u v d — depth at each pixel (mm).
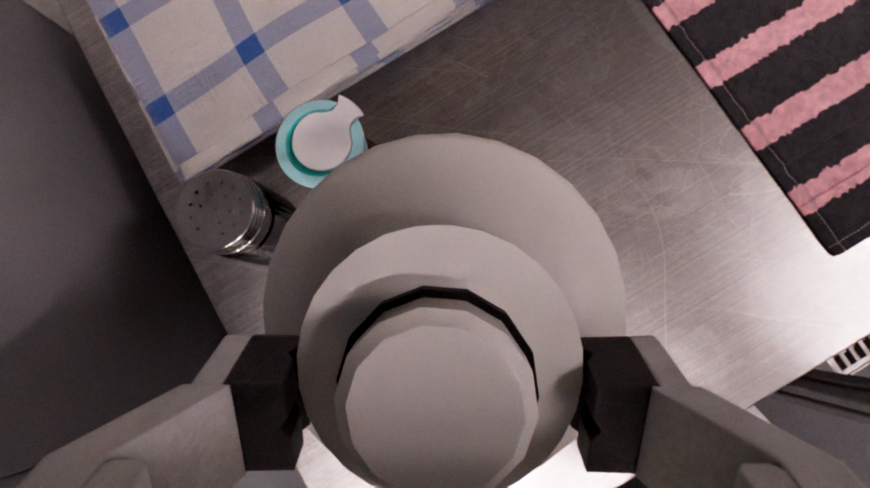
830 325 352
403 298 78
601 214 375
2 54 397
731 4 384
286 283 113
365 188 110
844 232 357
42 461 65
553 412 88
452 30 403
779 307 356
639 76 386
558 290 86
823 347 351
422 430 70
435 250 86
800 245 360
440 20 391
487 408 69
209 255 398
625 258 370
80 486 61
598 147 382
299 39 382
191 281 476
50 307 300
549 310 86
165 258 455
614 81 387
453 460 70
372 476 72
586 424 88
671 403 78
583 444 89
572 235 109
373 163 114
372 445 70
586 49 392
